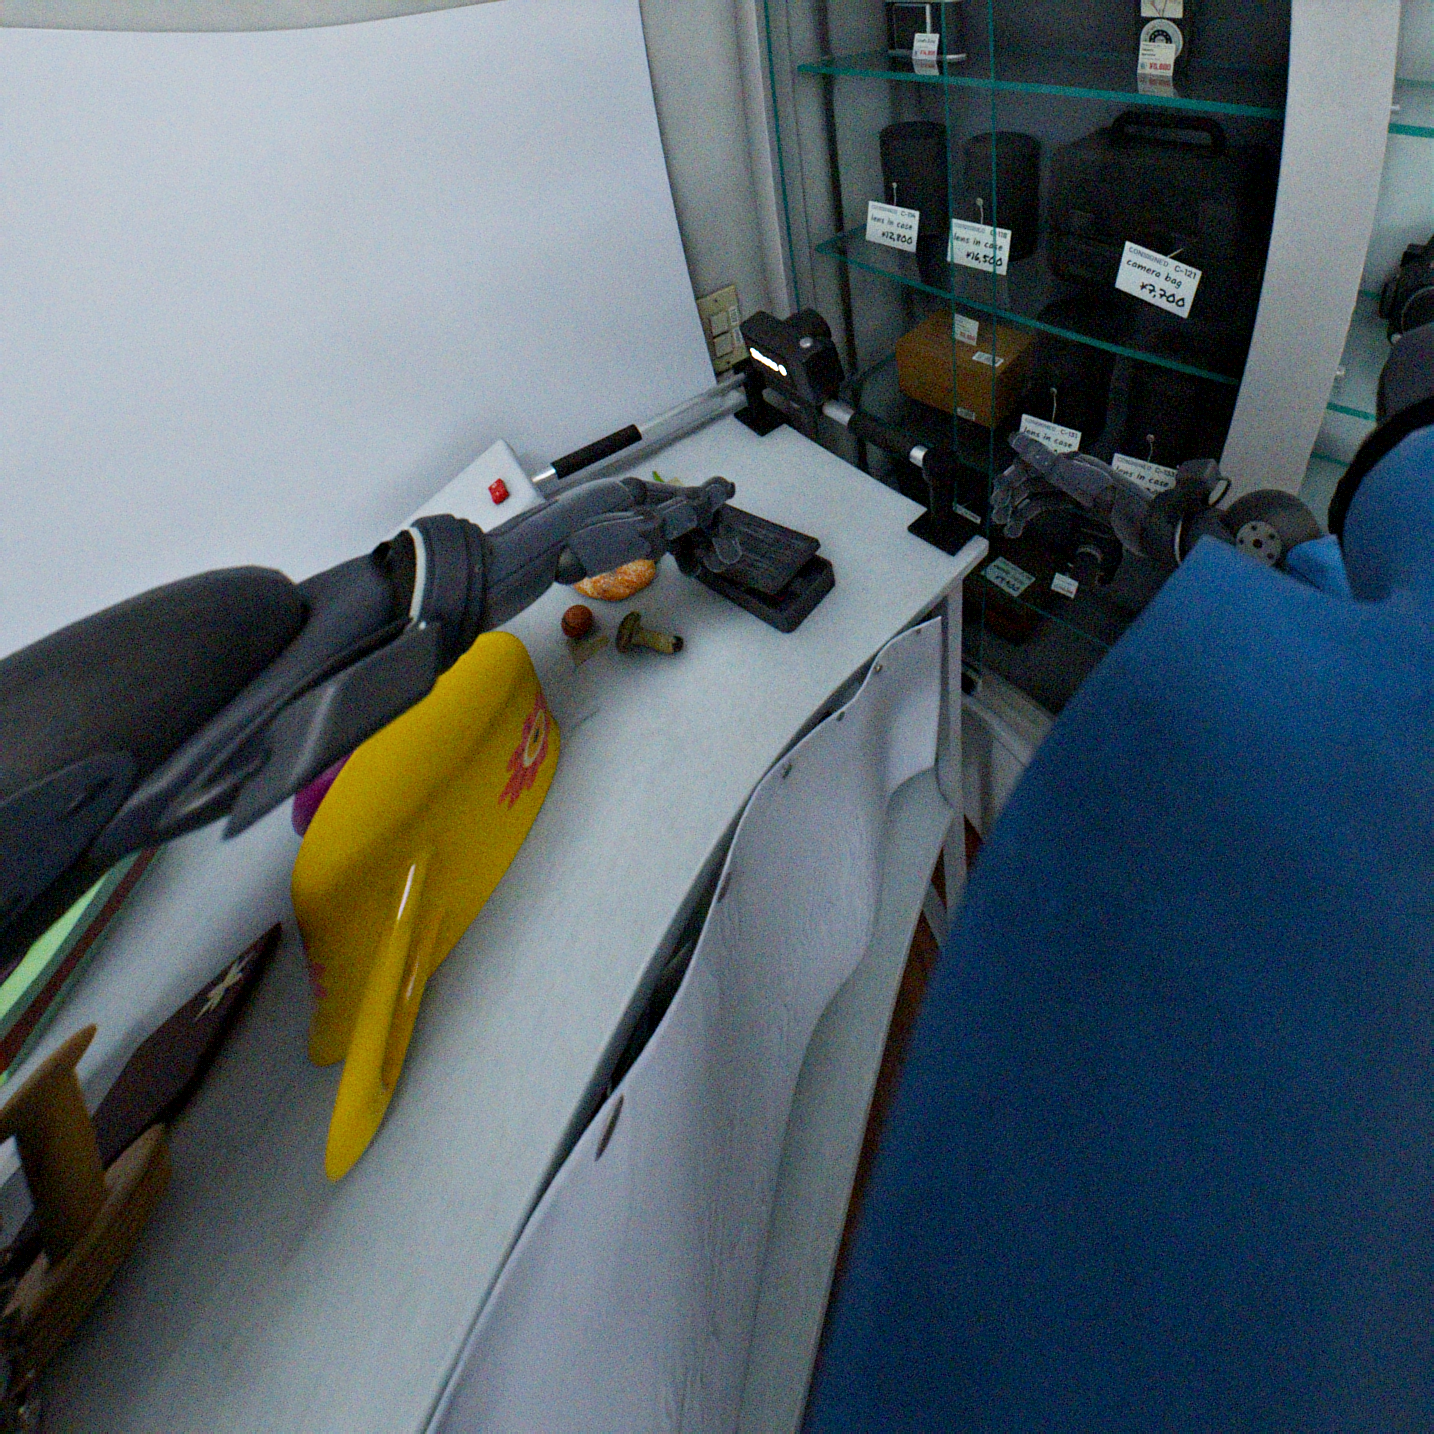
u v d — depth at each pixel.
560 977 0.297
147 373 0.383
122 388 0.378
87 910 0.341
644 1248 0.292
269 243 0.415
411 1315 0.262
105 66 0.365
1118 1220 0.061
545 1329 0.277
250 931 0.336
